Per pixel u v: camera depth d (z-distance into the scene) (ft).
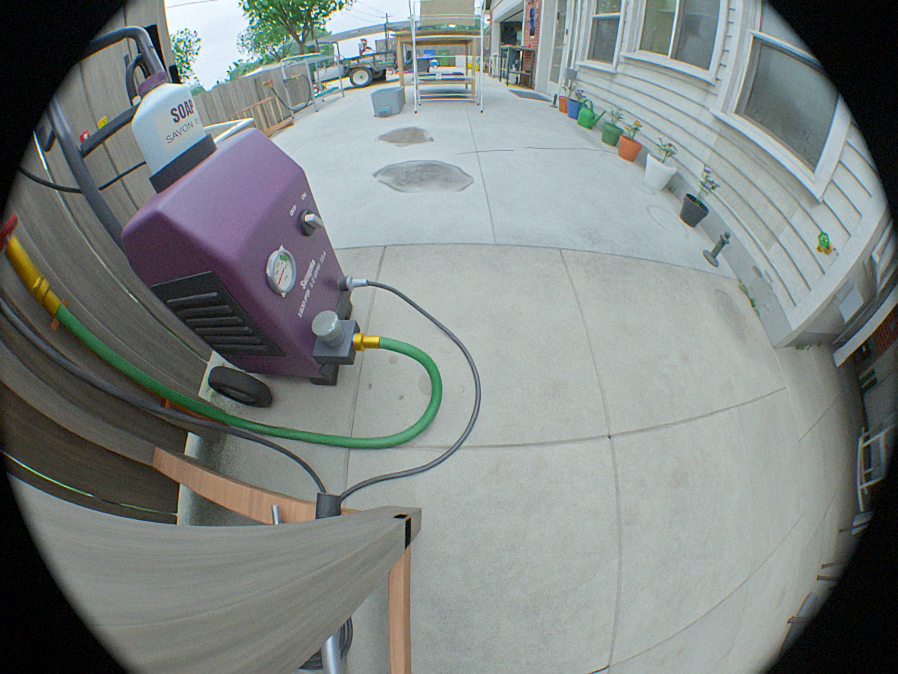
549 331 2.115
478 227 2.837
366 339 1.541
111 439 0.573
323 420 1.750
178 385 1.236
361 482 1.508
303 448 1.635
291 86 8.048
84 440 0.417
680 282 2.469
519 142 4.554
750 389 1.673
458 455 1.635
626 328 2.122
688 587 0.848
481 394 1.853
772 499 0.947
